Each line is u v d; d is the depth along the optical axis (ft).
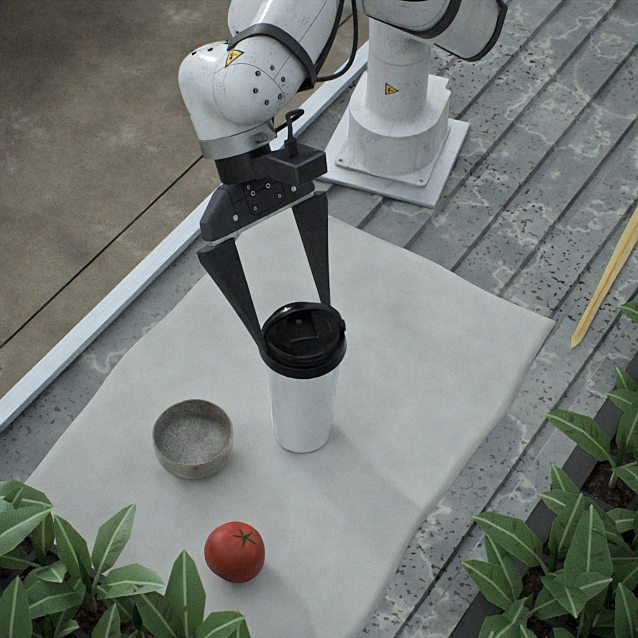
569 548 4.335
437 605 4.807
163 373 5.458
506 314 5.667
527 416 5.335
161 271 5.745
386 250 5.894
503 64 6.697
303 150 4.477
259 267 5.826
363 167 6.151
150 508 5.054
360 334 5.593
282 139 6.220
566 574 4.325
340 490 5.109
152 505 5.062
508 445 5.246
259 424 5.301
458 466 5.181
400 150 6.007
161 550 4.940
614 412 5.103
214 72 4.425
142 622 4.552
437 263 5.849
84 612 4.569
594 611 4.327
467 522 5.025
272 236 5.943
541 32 6.895
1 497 4.610
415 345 5.558
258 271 5.811
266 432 5.277
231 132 4.527
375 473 5.159
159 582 4.259
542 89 6.597
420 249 5.901
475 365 5.494
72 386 5.415
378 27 5.652
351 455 5.210
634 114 6.468
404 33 5.610
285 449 5.226
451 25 4.979
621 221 6.039
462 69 6.670
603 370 5.483
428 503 5.075
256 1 4.512
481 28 5.236
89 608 4.582
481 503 5.078
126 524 4.568
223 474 5.152
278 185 4.736
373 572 4.888
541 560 4.534
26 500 4.592
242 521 5.020
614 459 4.968
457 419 5.322
